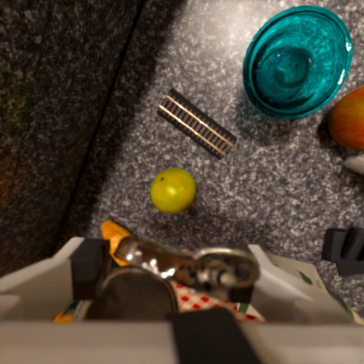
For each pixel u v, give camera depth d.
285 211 0.325
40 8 0.134
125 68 0.300
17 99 0.154
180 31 0.272
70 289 0.072
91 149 0.353
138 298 0.096
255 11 0.250
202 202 0.346
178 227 0.371
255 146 0.301
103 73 0.279
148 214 0.374
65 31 0.196
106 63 0.273
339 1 0.233
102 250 0.081
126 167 0.352
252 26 0.256
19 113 0.162
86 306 0.084
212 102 0.293
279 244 0.345
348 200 0.302
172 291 0.102
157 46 0.282
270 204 0.326
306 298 0.061
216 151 0.308
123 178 0.360
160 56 0.286
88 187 0.380
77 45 0.217
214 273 0.052
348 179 0.292
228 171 0.321
